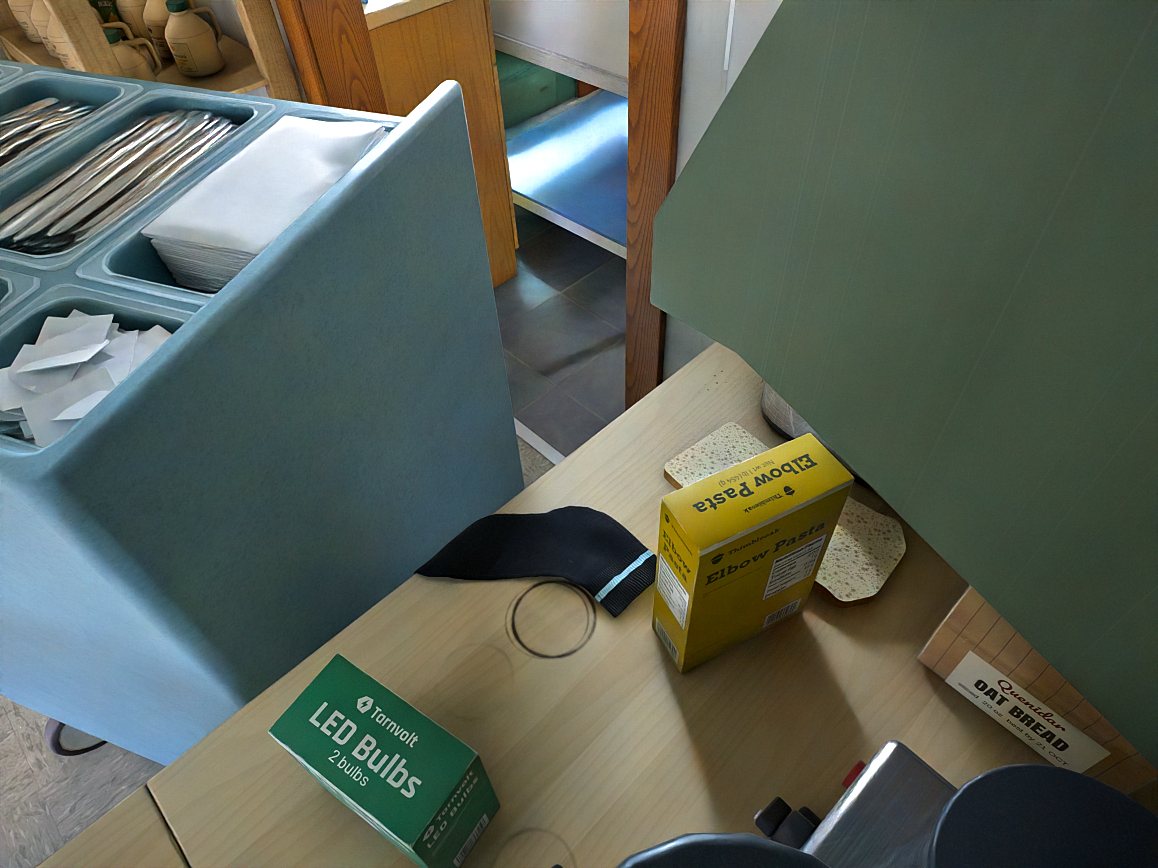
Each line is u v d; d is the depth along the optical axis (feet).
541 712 1.932
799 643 2.033
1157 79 0.531
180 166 2.497
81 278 2.047
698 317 1.043
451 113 2.435
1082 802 0.988
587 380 6.995
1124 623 0.808
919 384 0.829
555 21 6.066
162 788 1.842
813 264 0.844
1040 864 0.938
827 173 0.766
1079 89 0.568
